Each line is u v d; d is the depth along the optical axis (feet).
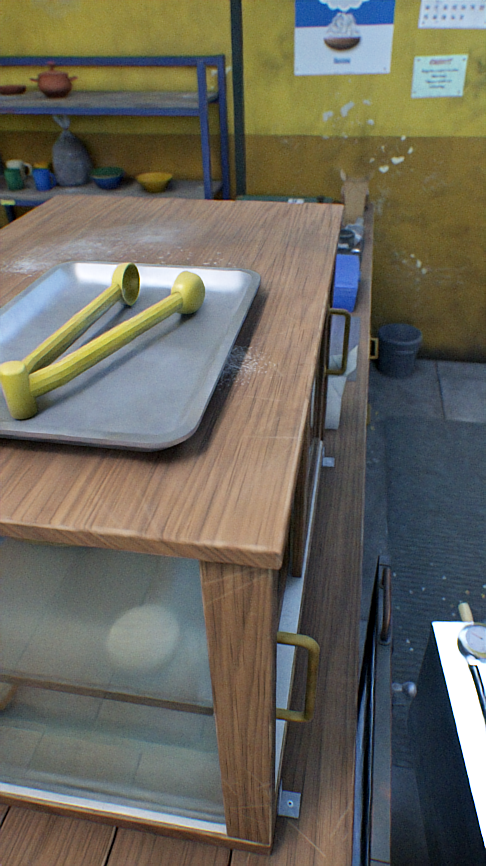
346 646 2.548
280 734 2.147
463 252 9.403
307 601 2.743
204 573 1.147
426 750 3.730
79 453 1.288
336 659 2.498
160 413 1.388
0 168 9.784
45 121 9.328
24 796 1.998
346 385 4.294
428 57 8.001
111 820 1.966
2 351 1.648
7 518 1.128
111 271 2.033
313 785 2.096
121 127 9.188
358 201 7.301
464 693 3.249
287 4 7.929
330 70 8.280
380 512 7.398
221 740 1.522
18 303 1.784
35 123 9.372
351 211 7.385
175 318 1.810
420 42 7.923
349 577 2.855
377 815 1.957
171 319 1.804
